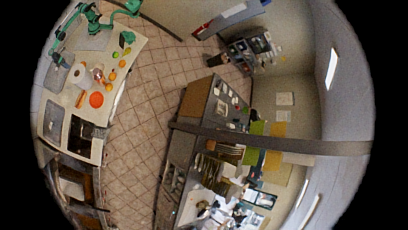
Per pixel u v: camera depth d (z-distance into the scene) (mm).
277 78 3770
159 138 1780
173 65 1932
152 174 1637
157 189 1668
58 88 218
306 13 862
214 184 1152
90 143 726
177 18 1377
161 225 1119
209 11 1163
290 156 625
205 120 1341
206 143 1340
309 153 419
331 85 1169
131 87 1419
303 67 2584
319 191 937
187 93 1815
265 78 4222
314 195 1085
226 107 1521
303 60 2318
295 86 3086
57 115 242
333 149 283
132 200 1265
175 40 1908
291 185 3003
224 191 977
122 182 1218
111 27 424
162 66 1774
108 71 560
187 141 1393
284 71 3321
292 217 1651
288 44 2135
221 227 2131
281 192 3185
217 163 992
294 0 763
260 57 3063
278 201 3042
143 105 1578
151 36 1536
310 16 850
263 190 3871
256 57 2795
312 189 1391
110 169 1114
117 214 942
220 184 1104
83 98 412
